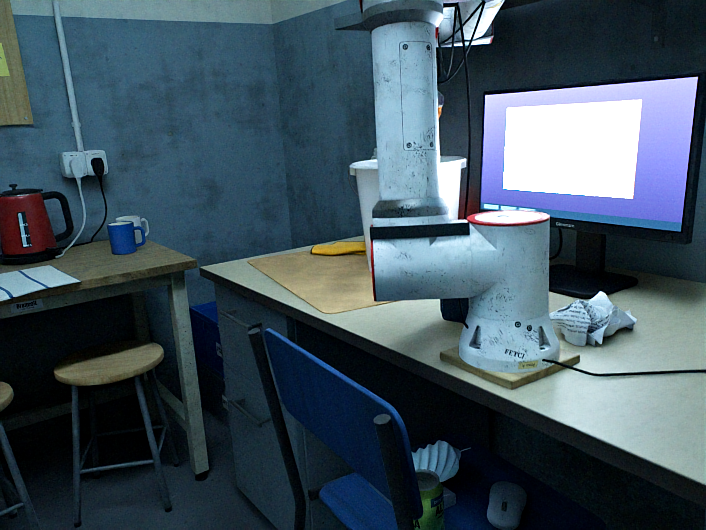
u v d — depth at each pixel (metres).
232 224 2.586
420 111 0.877
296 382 1.042
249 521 1.845
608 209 1.232
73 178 2.218
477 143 1.753
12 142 2.096
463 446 1.312
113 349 1.990
